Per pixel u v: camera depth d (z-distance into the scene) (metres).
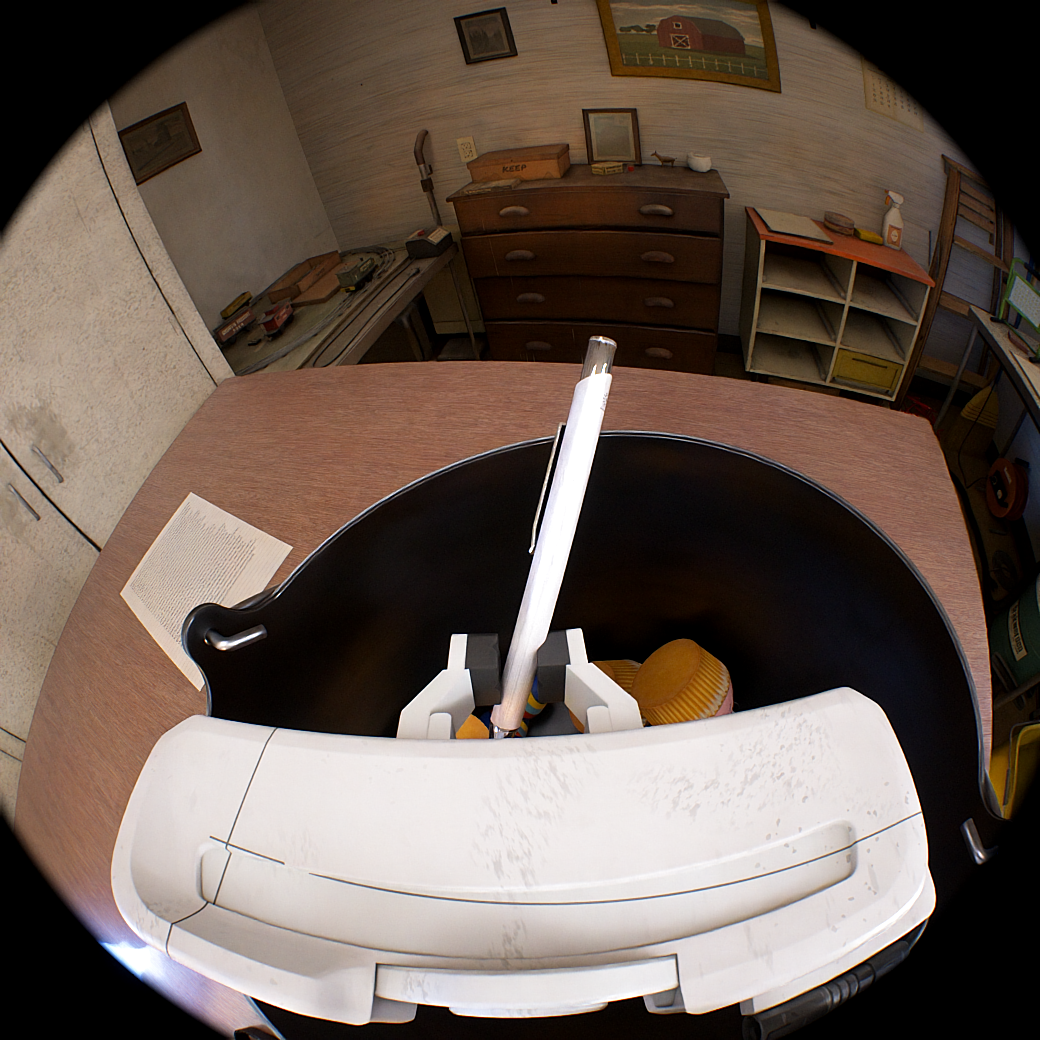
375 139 1.438
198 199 1.123
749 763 0.085
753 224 1.195
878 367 1.302
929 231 0.941
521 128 1.314
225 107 0.986
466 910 0.065
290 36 0.913
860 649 0.177
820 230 1.113
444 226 1.655
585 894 0.067
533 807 0.083
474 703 0.138
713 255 1.165
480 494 0.232
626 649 0.333
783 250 1.386
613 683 0.121
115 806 0.327
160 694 0.420
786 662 0.233
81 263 0.477
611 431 0.211
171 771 0.081
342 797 0.084
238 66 0.893
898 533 0.376
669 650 0.285
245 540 0.538
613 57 0.945
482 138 1.382
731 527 0.218
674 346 1.509
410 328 1.981
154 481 0.685
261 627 0.176
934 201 0.826
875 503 0.404
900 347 1.233
